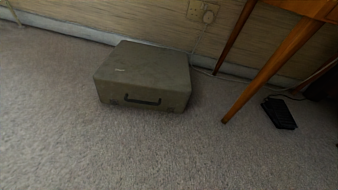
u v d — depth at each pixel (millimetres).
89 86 525
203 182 357
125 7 657
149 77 449
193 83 686
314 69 761
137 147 389
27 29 742
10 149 323
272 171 420
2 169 294
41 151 333
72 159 334
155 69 493
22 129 362
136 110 486
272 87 830
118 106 483
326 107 785
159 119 478
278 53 311
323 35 636
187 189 338
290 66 766
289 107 705
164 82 446
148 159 371
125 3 644
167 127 460
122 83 408
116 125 427
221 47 738
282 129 570
